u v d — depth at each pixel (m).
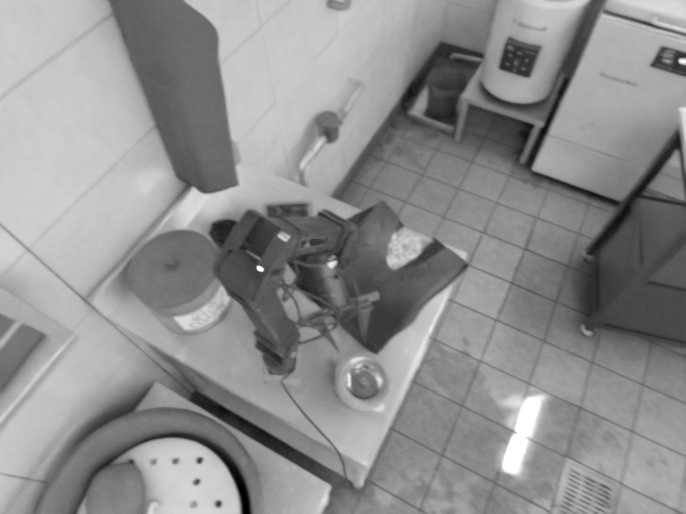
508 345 1.904
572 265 2.097
